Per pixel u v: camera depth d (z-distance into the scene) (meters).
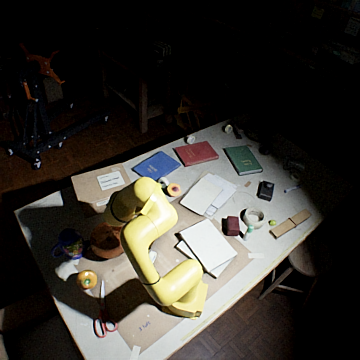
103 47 2.763
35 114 2.302
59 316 1.403
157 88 3.655
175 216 0.748
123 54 2.635
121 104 3.295
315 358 1.496
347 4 2.459
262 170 1.515
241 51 3.527
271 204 1.360
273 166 1.568
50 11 4.605
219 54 3.825
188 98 2.591
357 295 1.804
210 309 0.969
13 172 2.356
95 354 0.821
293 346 1.543
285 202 1.378
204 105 2.498
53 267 1.021
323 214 1.340
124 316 0.922
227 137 1.723
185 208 1.296
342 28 2.781
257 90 3.548
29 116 2.987
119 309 0.938
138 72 2.399
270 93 3.396
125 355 0.830
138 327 0.900
